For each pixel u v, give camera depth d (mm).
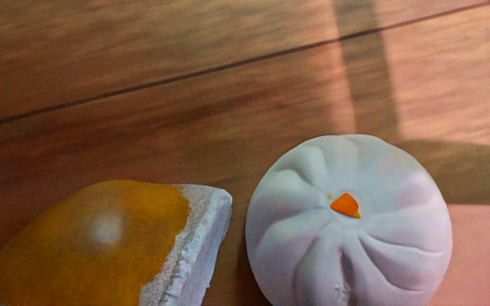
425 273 440
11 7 518
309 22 512
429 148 492
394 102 499
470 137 493
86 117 500
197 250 416
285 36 510
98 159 494
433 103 499
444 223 450
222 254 480
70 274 413
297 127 497
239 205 486
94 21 515
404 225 433
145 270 409
